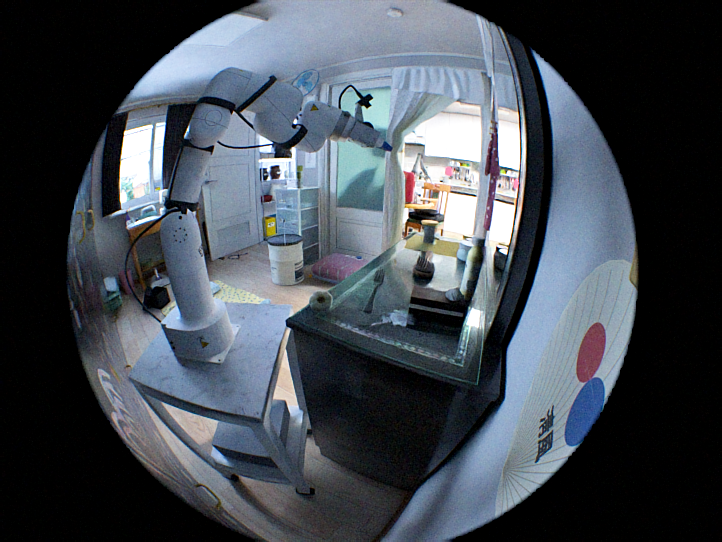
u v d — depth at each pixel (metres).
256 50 1.234
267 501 0.489
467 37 0.858
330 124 0.426
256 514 0.408
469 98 1.336
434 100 1.514
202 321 0.370
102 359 0.335
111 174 1.223
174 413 0.759
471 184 3.739
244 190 2.817
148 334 1.250
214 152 2.219
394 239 2.180
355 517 0.464
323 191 2.434
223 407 0.289
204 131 0.275
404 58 1.472
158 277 1.975
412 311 0.490
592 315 0.089
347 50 1.466
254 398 0.318
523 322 0.322
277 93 0.327
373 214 2.281
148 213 1.861
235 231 2.868
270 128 0.370
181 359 0.363
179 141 1.949
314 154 2.333
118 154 1.213
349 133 0.447
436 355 0.377
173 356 0.365
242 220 2.923
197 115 0.253
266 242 3.338
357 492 0.581
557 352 0.132
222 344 0.399
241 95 0.293
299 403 0.724
